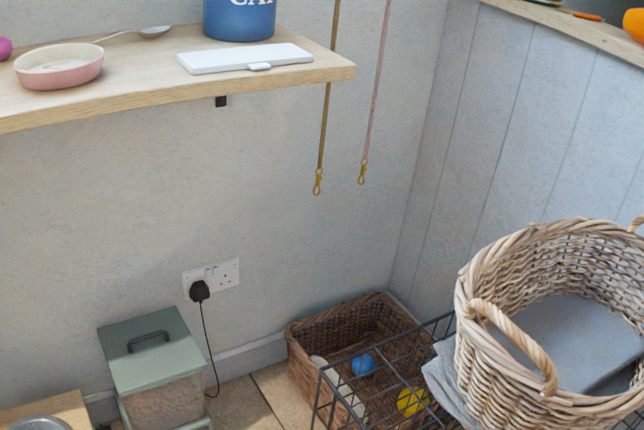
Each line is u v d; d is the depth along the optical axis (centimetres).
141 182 98.2
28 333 101.5
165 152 97.6
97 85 58.7
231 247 119.8
